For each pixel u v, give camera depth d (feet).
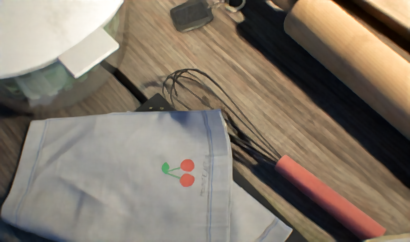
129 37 2.519
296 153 2.215
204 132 2.211
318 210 2.111
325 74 2.352
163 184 2.177
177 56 2.455
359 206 2.104
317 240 2.064
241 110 2.317
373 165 2.167
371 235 1.981
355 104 2.282
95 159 2.249
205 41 2.476
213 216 2.103
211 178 2.169
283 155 2.216
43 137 2.334
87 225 2.098
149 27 2.533
